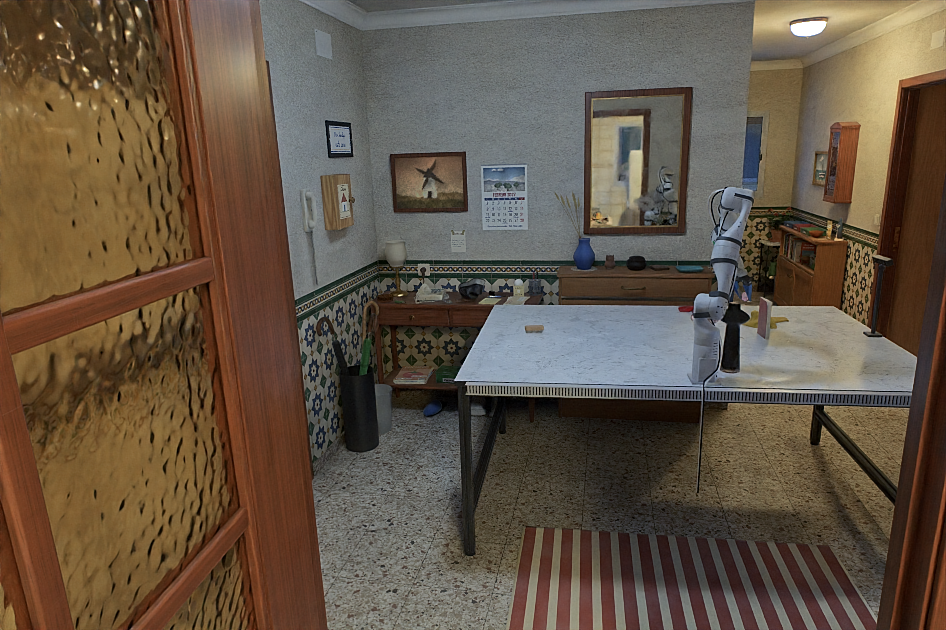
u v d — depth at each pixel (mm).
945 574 723
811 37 5379
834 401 2294
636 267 3858
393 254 4145
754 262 7415
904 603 795
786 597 2419
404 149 4158
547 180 4029
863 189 5145
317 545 1023
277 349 796
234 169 691
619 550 2735
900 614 800
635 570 2601
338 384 3781
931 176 4642
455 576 2615
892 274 4801
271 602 781
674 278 3751
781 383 2389
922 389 737
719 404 4170
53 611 450
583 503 3125
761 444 3677
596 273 3839
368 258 4218
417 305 3992
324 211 3529
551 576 2582
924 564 748
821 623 2281
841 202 5400
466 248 4247
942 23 3971
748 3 3563
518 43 3854
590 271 3908
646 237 3999
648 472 3402
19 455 422
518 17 3809
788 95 6904
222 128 666
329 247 3621
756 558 2652
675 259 3998
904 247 4798
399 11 3872
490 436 3407
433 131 4091
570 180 4001
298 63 3217
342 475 3477
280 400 805
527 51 3856
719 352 2405
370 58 4051
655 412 3984
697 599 2424
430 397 4554
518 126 3979
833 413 4064
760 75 6907
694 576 2553
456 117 4039
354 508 3146
